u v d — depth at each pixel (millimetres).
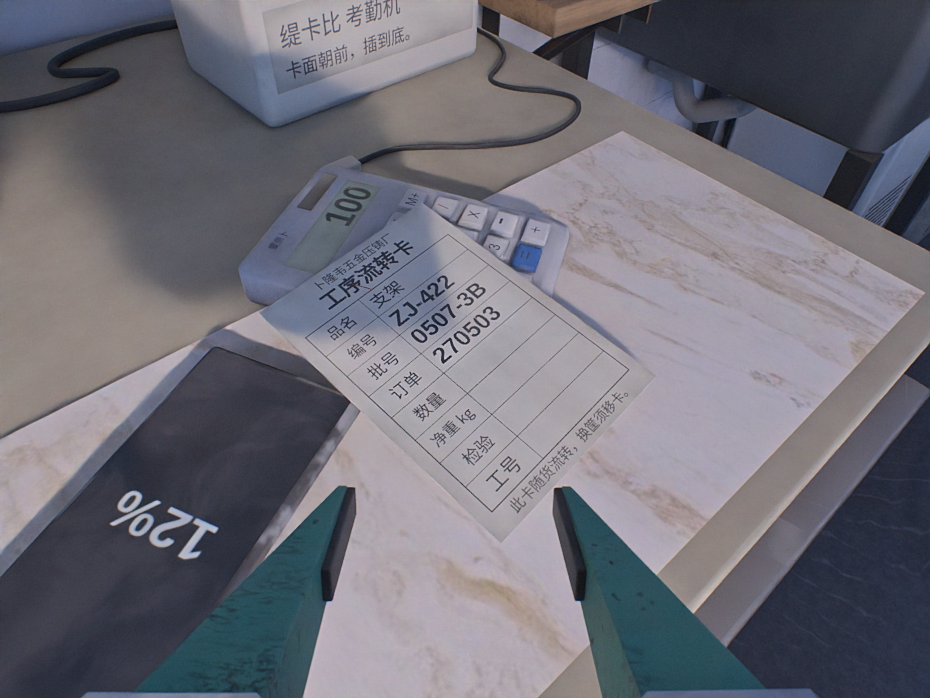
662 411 274
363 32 422
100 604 203
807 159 1317
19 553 222
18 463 246
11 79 460
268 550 223
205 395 260
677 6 751
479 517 235
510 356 275
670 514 242
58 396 271
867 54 625
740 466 257
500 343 279
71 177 379
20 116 425
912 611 967
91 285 317
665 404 277
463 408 260
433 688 198
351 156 393
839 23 631
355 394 261
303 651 109
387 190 347
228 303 312
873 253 356
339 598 216
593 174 396
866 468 296
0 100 439
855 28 622
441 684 199
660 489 249
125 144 405
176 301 312
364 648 206
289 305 285
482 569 225
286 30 384
